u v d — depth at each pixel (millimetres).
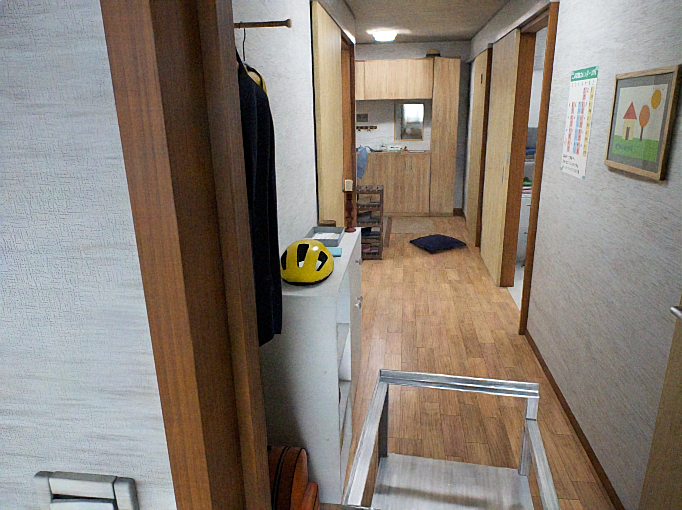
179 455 308
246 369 348
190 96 274
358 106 7044
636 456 1759
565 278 2564
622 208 1909
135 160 253
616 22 1995
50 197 275
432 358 3075
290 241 2284
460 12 4699
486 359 3051
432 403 2608
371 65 6546
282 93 2087
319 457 1900
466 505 1740
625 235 1878
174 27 254
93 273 286
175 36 255
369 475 2106
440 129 6623
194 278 284
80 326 298
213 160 305
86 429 321
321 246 1858
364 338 3359
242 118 1020
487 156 4819
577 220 2402
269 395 1843
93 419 318
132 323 293
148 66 238
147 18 231
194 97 279
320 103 2769
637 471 1749
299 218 2470
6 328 305
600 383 2089
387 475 1890
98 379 308
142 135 249
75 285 290
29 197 276
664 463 1347
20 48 251
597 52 2188
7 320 303
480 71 5381
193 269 282
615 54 1999
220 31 287
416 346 3233
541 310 2997
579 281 2360
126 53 237
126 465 326
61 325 299
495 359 3048
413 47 6722
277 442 1903
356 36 6139
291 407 1847
